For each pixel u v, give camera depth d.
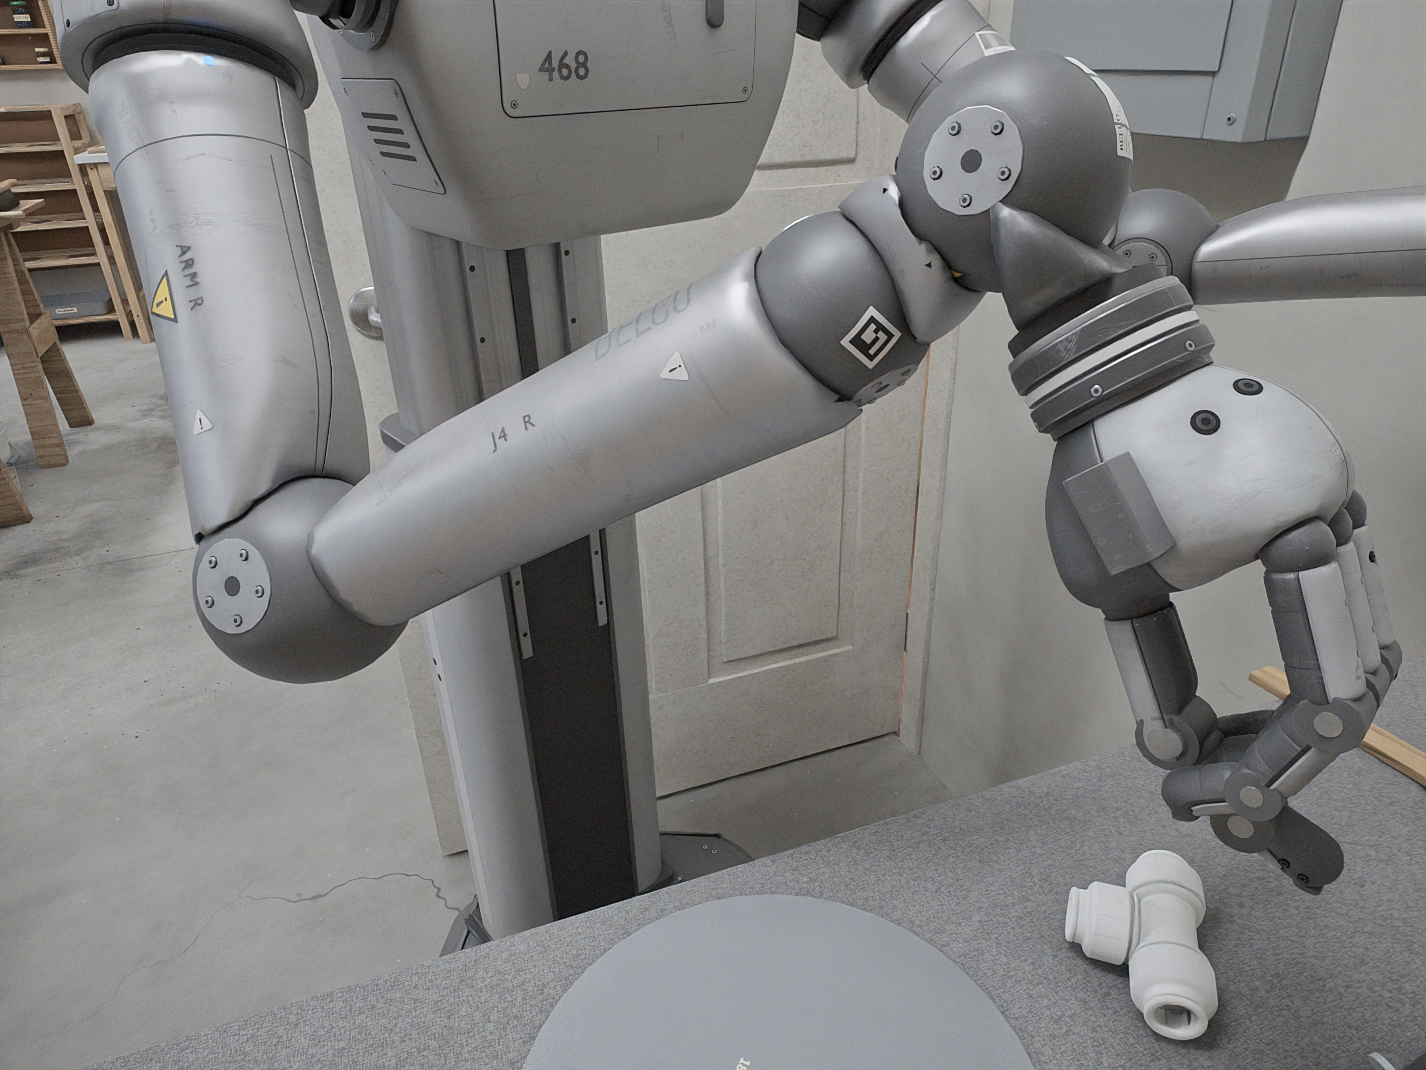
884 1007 0.389
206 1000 1.396
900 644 1.786
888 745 1.866
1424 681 0.580
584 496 0.377
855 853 0.468
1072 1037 0.379
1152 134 0.930
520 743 0.990
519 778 1.006
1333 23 0.821
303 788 1.798
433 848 1.653
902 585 1.724
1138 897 0.414
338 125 1.104
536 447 0.372
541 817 1.045
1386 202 0.618
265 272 0.431
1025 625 1.428
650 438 0.359
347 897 1.561
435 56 0.521
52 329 3.379
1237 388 0.279
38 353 3.197
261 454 0.418
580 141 0.599
